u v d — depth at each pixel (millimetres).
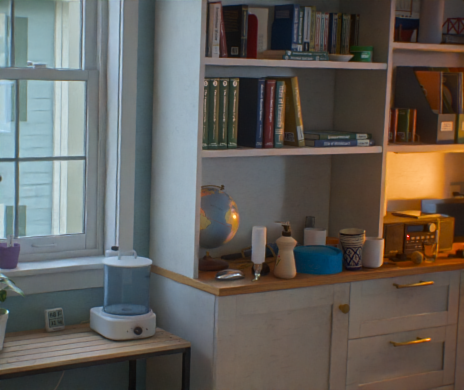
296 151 3462
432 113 3846
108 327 3181
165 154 3409
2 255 3243
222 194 3423
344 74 3823
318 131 3729
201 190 3436
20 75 3319
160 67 3412
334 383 3482
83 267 3372
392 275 3545
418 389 3702
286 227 3335
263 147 3439
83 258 3474
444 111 3911
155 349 3132
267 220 3781
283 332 3346
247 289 3218
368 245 3521
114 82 3428
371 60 3621
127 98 3416
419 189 4175
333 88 3870
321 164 3885
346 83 3816
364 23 3720
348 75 3804
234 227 3416
